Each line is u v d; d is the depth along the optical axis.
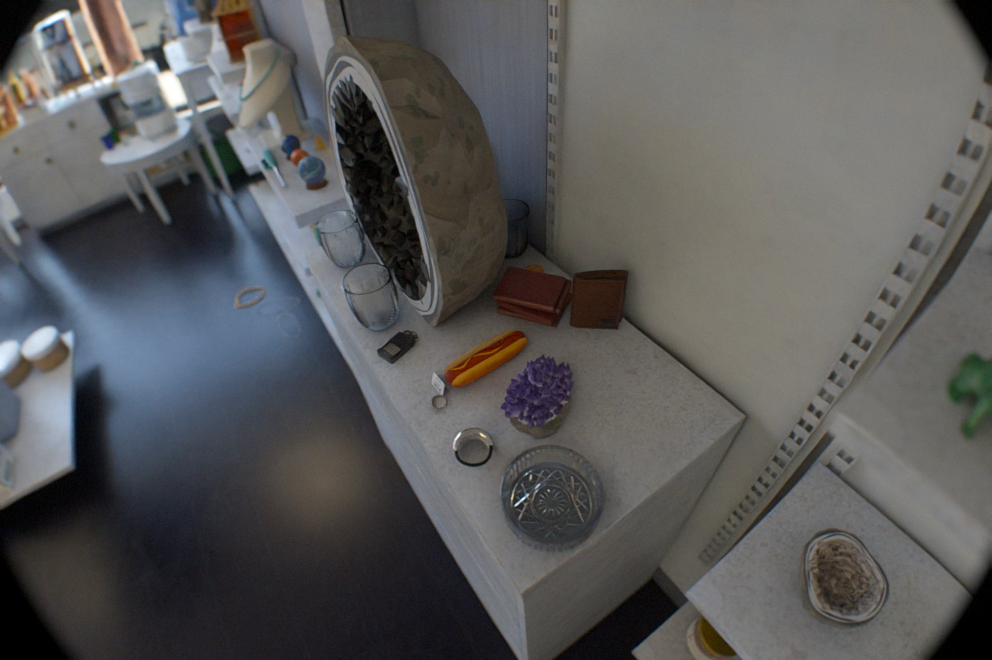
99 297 2.214
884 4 0.333
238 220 2.620
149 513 1.404
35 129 2.374
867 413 0.246
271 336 1.945
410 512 1.388
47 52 2.259
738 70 0.476
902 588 0.464
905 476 0.225
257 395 1.729
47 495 1.443
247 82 1.285
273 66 1.260
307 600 1.218
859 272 0.460
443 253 0.642
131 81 2.295
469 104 0.659
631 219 0.722
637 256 0.747
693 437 0.651
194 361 1.868
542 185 0.884
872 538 0.510
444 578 1.250
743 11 0.441
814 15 0.387
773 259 0.544
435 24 0.946
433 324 0.811
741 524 0.806
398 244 0.941
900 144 0.376
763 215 0.530
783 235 0.519
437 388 0.733
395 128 0.556
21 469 1.382
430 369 0.766
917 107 0.350
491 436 0.672
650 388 0.714
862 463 0.545
